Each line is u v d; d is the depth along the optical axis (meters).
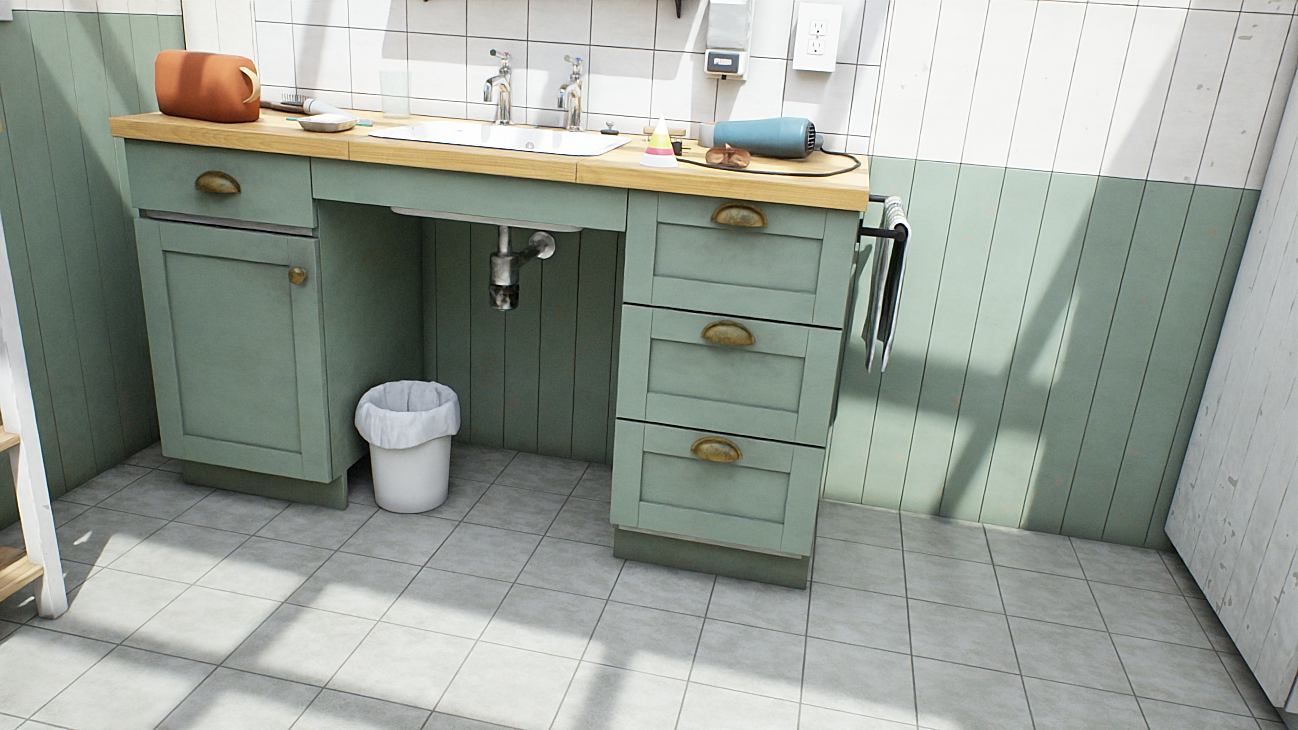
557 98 2.032
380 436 2.081
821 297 1.710
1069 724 1.638
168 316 2.030
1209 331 2.058
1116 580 2.097
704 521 1.911
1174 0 1.872
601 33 2.130
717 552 1.996
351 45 2.265
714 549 1.995
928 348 2.203
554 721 1.564
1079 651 1.840
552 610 1.857
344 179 1.837
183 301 2.019
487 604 1.862
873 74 2.035
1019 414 2.206
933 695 1.688
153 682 1.591
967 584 2.043
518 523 2.167
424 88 2.260
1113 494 2.221
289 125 1.943
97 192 2.141
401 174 1.808
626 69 2.144
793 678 1.707
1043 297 2.109
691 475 1.892
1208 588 1.934
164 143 1.897
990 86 1.994
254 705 1.555
